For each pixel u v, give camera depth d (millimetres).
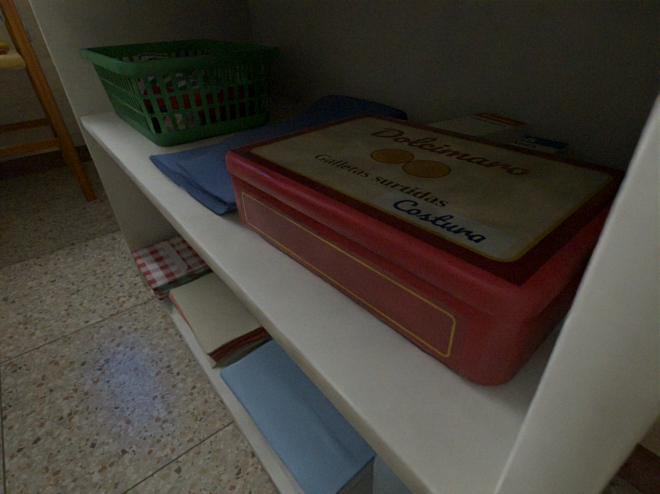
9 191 1410
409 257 178
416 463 155
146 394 650
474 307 162
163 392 652
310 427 463
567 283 171
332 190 230
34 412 627
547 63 392
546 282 152
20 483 533
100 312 830
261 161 276
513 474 98
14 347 750
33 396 653
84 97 676
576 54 369
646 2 317
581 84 375
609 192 216
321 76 685
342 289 239
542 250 169
